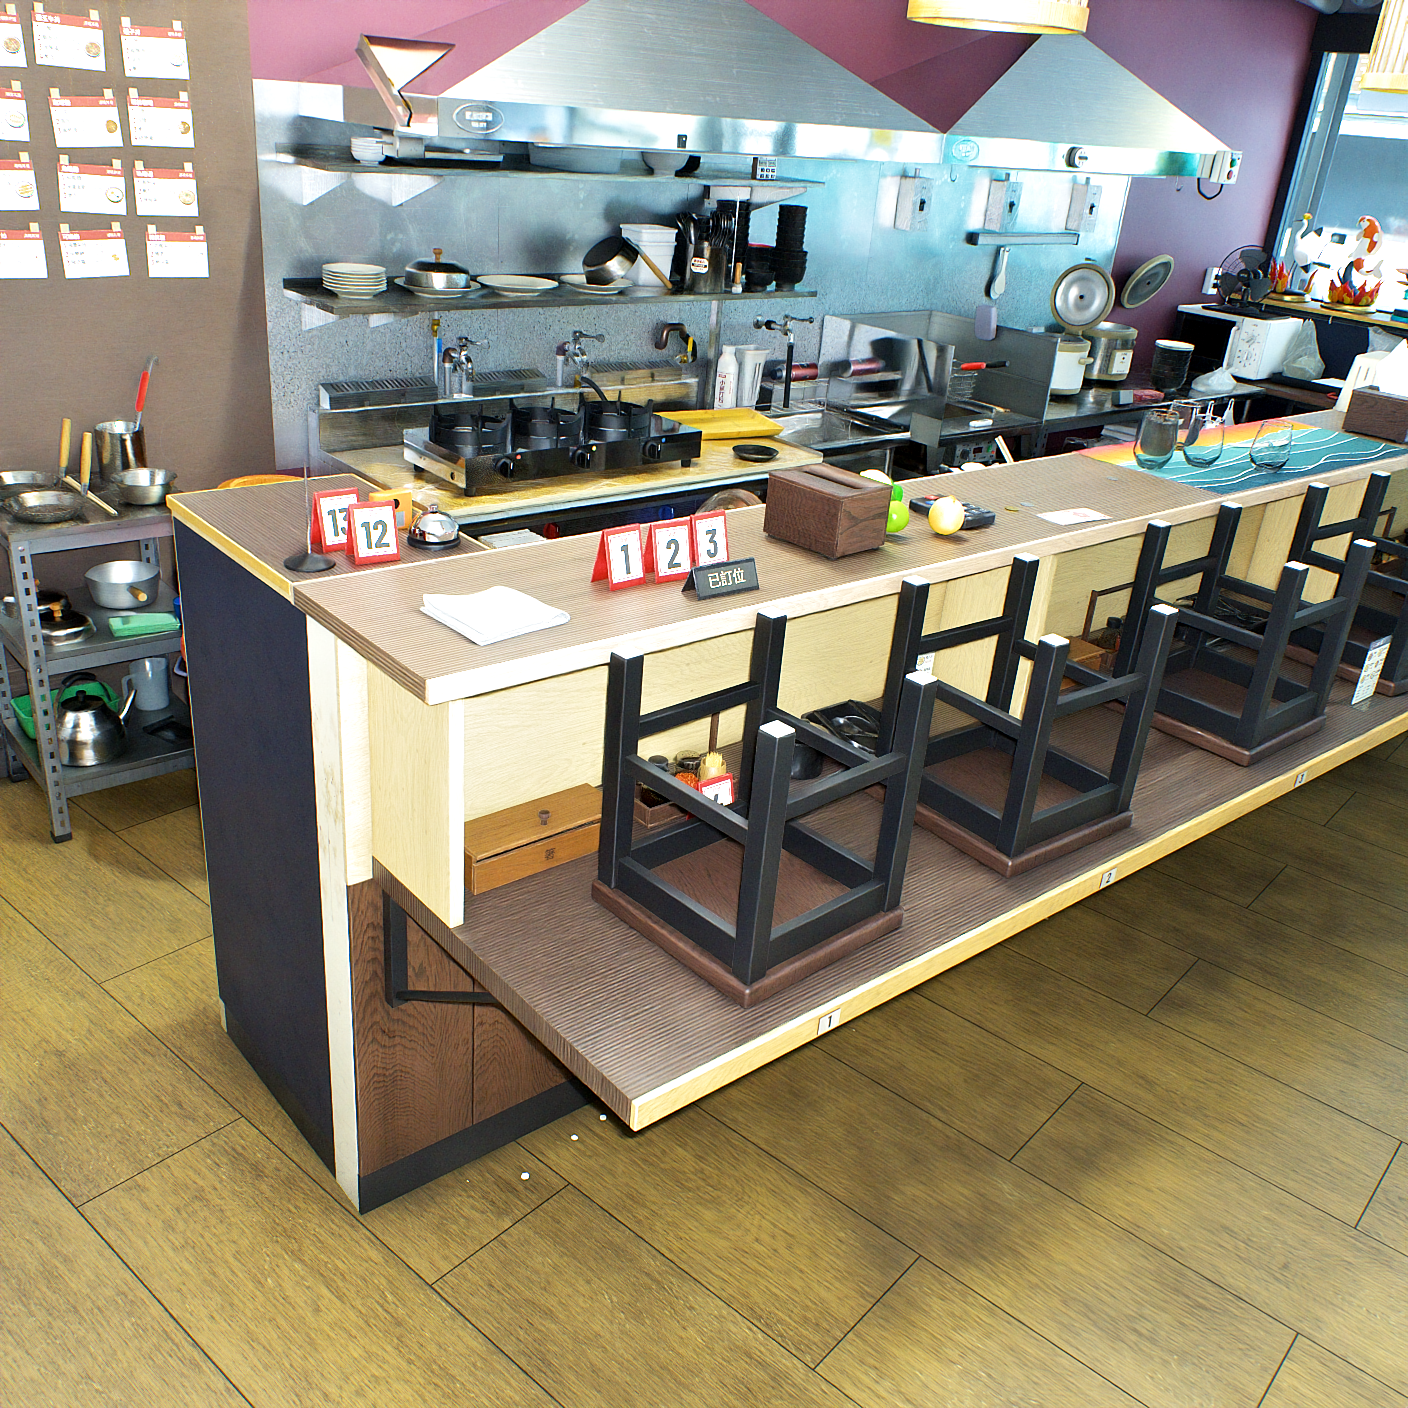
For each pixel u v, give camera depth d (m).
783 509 2.214
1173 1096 2.729
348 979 2.069
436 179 3.407
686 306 4.390
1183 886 3.495
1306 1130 2.668
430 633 1.754
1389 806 4.022
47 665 3.067
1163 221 5.960
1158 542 2.545
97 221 3.152
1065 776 2.308
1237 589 2.749
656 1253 2.253
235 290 3.422
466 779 2.051
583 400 3.834
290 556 1.980
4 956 2.834
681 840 1.975
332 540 2.009
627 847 1.881
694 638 1.885
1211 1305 2.249
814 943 1.805
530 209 3.881
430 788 1.782
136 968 2.833
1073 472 2.858
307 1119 2.391
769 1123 2.561
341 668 1.828
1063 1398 2.061
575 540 2.158
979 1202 2.419
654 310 4.312
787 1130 2.548
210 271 3.364
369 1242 2.225
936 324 5.169
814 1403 2.018
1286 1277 2.318
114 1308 2.070
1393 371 3.453
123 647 3.169
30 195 3.039
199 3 3.115
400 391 3.756
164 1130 2.417
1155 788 2.403
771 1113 2.587
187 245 3.302
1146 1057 2.837
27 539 2.925
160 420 3.425
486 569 1.998
